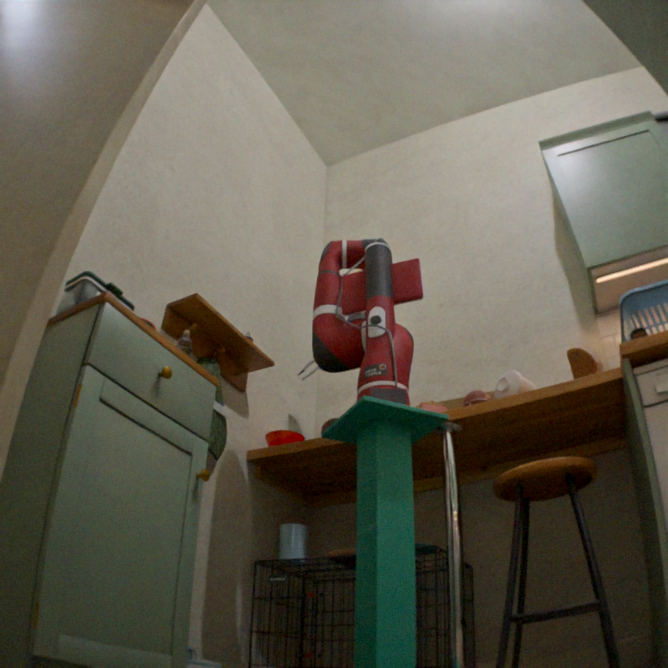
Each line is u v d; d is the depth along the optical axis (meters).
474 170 2.891
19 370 0.326
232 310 2.137
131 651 0.872
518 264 2.422
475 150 2.976
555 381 2.038
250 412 2.062
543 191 2.575
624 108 2.594
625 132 2.096
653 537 1.188
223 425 1.802
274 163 2.845
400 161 3.237
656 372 1.302
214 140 2.333
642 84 2.619
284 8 2.629
